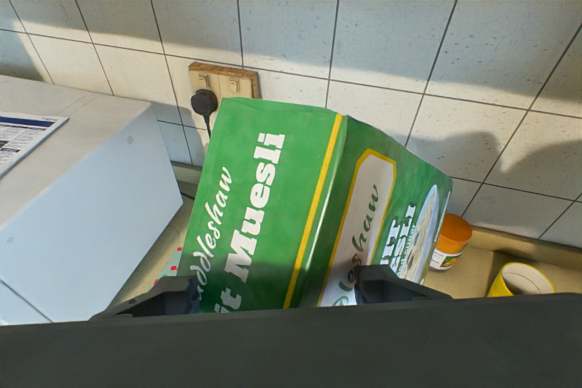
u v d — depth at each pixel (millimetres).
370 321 83
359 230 136
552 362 66
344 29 469
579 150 497
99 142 461
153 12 530
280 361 70
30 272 393
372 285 126
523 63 437
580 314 82
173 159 770
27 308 401
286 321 84
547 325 78
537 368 65
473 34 430
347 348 73
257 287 123
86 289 491
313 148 114
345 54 493
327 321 83
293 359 70
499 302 89
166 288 125
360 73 506
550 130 488
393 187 156
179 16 522
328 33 478
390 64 485
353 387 62
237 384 64
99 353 75
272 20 487
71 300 466
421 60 469
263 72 550
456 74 469
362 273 131
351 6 446
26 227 376
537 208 589
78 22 581
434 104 509
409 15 434
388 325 81
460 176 587
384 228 160
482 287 614
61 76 683
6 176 404
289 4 465
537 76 443
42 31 616
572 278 635
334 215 115
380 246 163
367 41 471
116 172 499
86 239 469
